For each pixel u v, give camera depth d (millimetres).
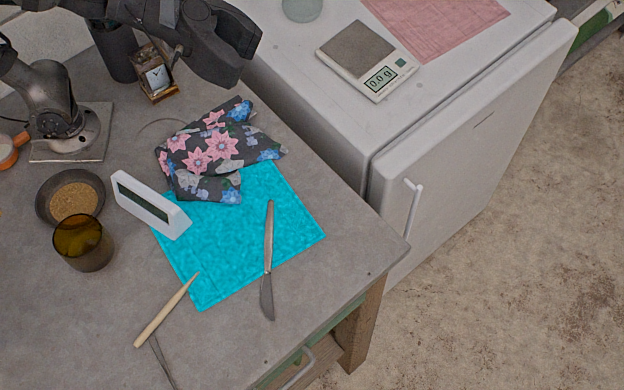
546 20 1287
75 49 1232
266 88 1322
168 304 975
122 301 992
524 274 1917
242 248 1027
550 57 1262
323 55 1216
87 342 962
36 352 955
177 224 1002
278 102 1316
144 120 1157
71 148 1101
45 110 993
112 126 1151
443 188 1423
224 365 942
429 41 1251
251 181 1087
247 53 943
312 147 1318
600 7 1935
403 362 1794
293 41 1257
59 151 1102
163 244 1032
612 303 1871
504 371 1780
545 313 1859
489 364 1790
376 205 1232
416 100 1184
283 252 1022
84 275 1013
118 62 1137
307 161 1111
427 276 1917
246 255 1021
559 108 2209
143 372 939
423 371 1782
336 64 1205
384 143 1146
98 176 1077
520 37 1255
